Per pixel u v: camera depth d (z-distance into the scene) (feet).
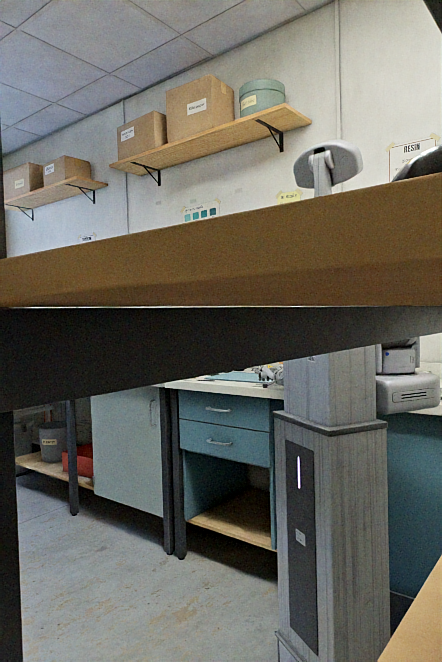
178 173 9.918
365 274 0.215
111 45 8.682
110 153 11.251
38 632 6.006
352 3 7.459
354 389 3.931
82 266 0.282
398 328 1.592
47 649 5.692
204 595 6.689
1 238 0.536
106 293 0.313
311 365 4.049
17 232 14.039
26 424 12.222
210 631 5.925
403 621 1.626
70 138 12.210
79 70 9.527
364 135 7.427
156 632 5.936
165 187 10.171
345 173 4.764
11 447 0.545
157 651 5.600
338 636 3.814
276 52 8.341
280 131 8.249
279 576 4.552
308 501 4.034
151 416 7.939
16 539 0.550
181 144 8.751
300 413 4.233
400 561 5.435
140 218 10.701
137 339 0.680
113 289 0.272
